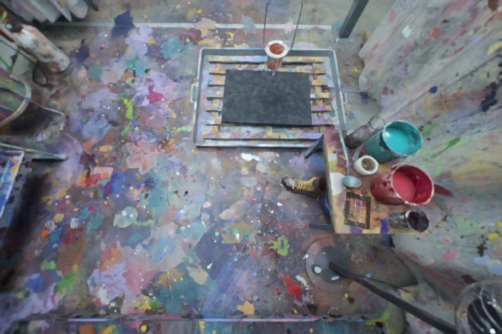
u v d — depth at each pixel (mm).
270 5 1786
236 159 1354
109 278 1136
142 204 1260
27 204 1254
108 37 1660
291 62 1561
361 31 1704
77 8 1754
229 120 1371
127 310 1092
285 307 1102
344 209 870
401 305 608
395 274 1156
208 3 1786
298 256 1179
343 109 1396
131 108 1463
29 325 1064
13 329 999
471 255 1189
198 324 1072
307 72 1496
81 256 1169
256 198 1278
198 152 1366
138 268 1153
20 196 1268
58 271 1145
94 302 1101
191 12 1752
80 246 1185
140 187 1292
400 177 842
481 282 347
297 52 1575
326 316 1061
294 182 1221
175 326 1069
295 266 1163
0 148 1175
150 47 1632
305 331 1067
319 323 1078
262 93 1438
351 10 1480
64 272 1143
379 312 1099
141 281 1133
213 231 1216
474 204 1133
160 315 1062
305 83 1466
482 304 335
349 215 863
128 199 1268
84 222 1225
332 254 1154
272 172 1329
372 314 1096
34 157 1302
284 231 1220
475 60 1623
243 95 1431
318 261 1146
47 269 1147
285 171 1332
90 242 1192
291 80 1473
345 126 1357
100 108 1461
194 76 1552
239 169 1334
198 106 1449
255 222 1234
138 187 1292
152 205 1259
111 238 1199
